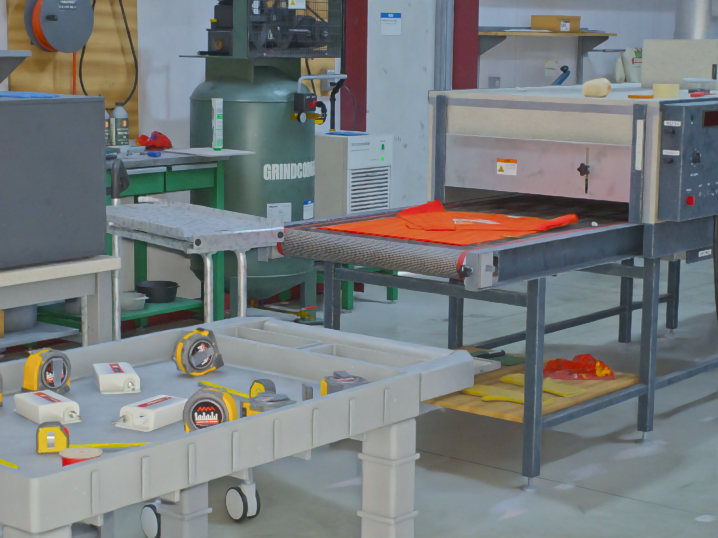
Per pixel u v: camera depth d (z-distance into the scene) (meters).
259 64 7.615
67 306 6.834
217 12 7.258
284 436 2.543
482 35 9.492
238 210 7.225
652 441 5.559
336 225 5.203
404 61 9.121
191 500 3.174
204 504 3.206
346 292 7.977
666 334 7.566
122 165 4.948
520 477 5.118
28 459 2.427
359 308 8.156
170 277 7.728
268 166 7.204
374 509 2.840
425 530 4.565
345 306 7.992
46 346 7.086
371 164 8.057
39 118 3.631
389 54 9.002
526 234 5.044
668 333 7.592
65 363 2.847
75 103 3.711
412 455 2.836
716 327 7.763
